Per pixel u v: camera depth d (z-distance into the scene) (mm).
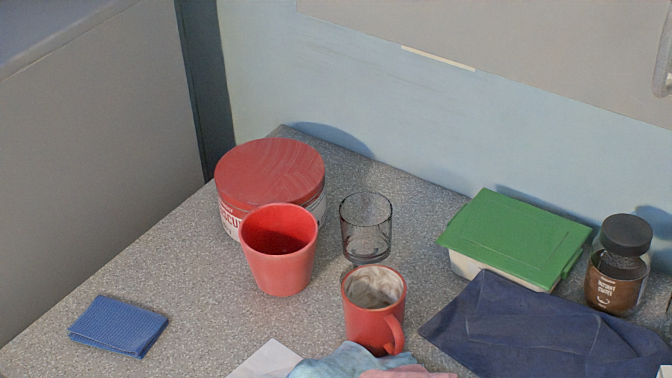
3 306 1261
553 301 1176
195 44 1580
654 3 717
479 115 1291
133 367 1160
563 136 1225
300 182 1292
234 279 1275
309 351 1170
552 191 1292
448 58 872
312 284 1261
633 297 1165
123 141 1343
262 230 1261
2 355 1183
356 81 1398
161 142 1416
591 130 1193
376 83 1376
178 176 1483
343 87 1423
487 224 1243
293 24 1409
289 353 1167
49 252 1298
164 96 1382
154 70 1343
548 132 1236
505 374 1125
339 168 1458
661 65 695
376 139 1446
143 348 1167
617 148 1185
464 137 1332
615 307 1174
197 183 1534
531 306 1184
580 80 798
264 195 1273
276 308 1229
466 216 1259
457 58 865
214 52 1562
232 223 1309
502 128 1280
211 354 1172
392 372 1024
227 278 1277
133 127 1350
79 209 1317
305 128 1534
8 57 1123
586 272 1194
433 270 1274
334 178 1439
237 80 1568
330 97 1454
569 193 1275
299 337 1188
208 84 1623
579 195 1267
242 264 1297
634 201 1217
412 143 1403
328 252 1310
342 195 1406
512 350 1154
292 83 1488
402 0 865
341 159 1476
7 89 1131
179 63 1384
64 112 1224
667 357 1097
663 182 1173
